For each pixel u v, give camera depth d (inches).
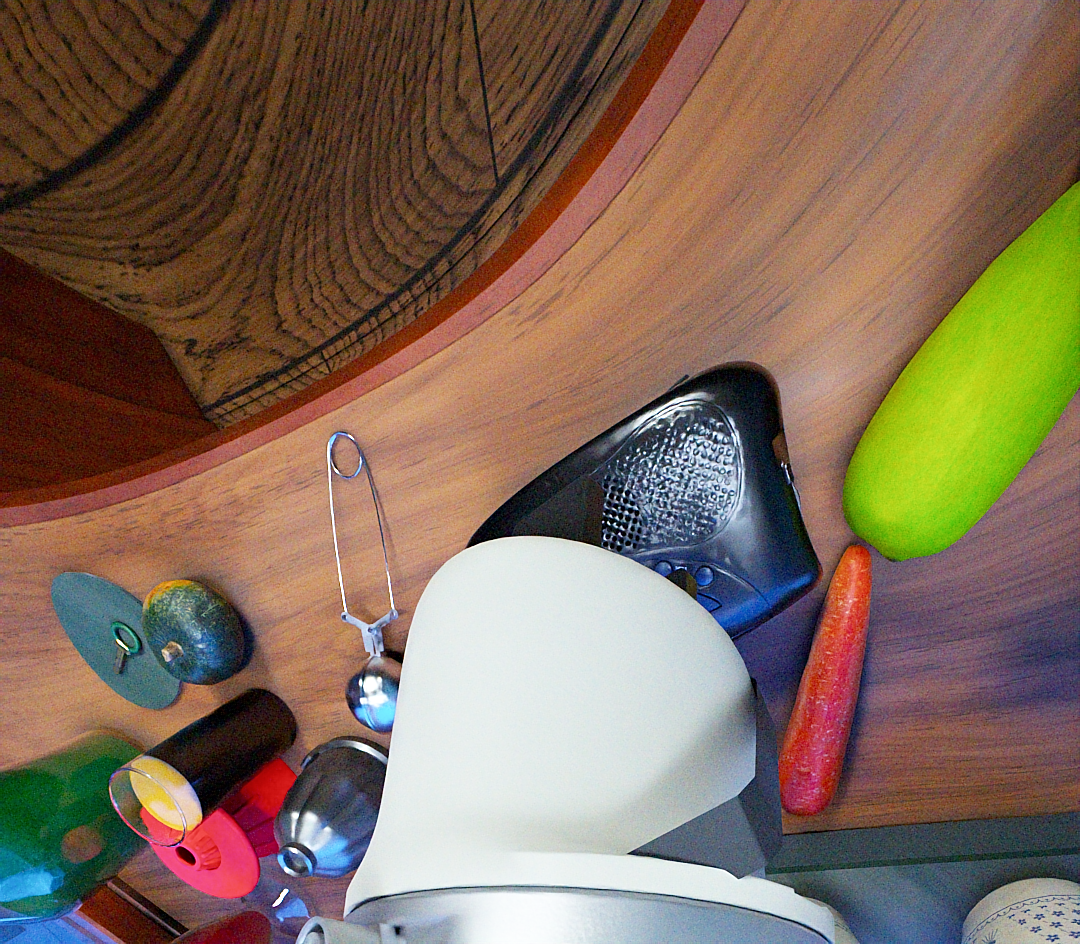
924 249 10.34
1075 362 9.15
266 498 14.61
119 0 40.21
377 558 15.00
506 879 2.61
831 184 10.24
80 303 42.34
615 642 3.18
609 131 10.58
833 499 11.87
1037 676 12.97
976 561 11.96
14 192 45.36
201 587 15.73
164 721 20.24
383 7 36.79
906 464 9.51
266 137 39.69
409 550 14.70
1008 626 12.52
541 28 35.40
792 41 10.01
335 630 16.59
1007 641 12.69
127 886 27.43
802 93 10.09
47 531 16.89
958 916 15.51
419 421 12.77
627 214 10.66
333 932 2.64
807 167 10.22
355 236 39.74
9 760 23.62
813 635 13.11
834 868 15.60
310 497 14.34
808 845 16.50
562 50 35.37
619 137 10.47
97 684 19.90
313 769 17.57
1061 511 11.45
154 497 15.38
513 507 11.52
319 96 38.41
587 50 35.17
